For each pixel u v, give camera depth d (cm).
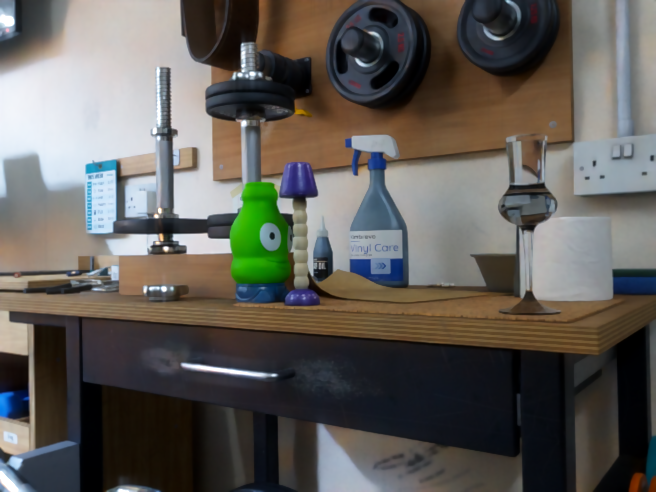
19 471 89.3
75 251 187.1
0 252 211.9
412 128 120.5
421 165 121.4
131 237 172.0
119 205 175.0
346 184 131.4
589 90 103.7
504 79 110.1
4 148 210.1
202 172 156.0
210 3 147.9
